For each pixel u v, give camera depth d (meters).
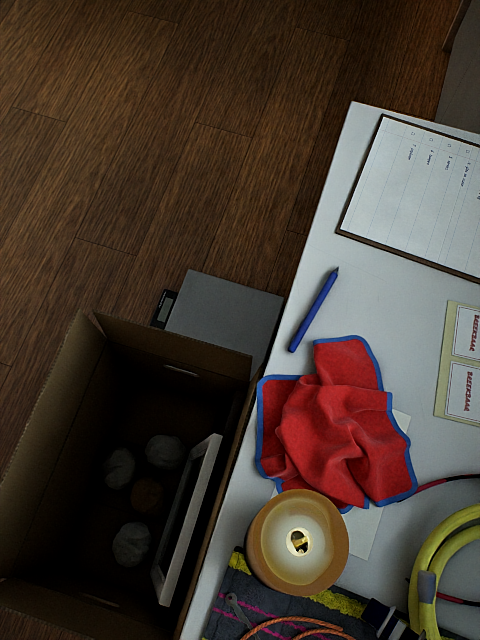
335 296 0.745
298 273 0.757
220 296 1.518
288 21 1.924
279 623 0.604
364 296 0.746
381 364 0.713
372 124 0.847
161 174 1.696
